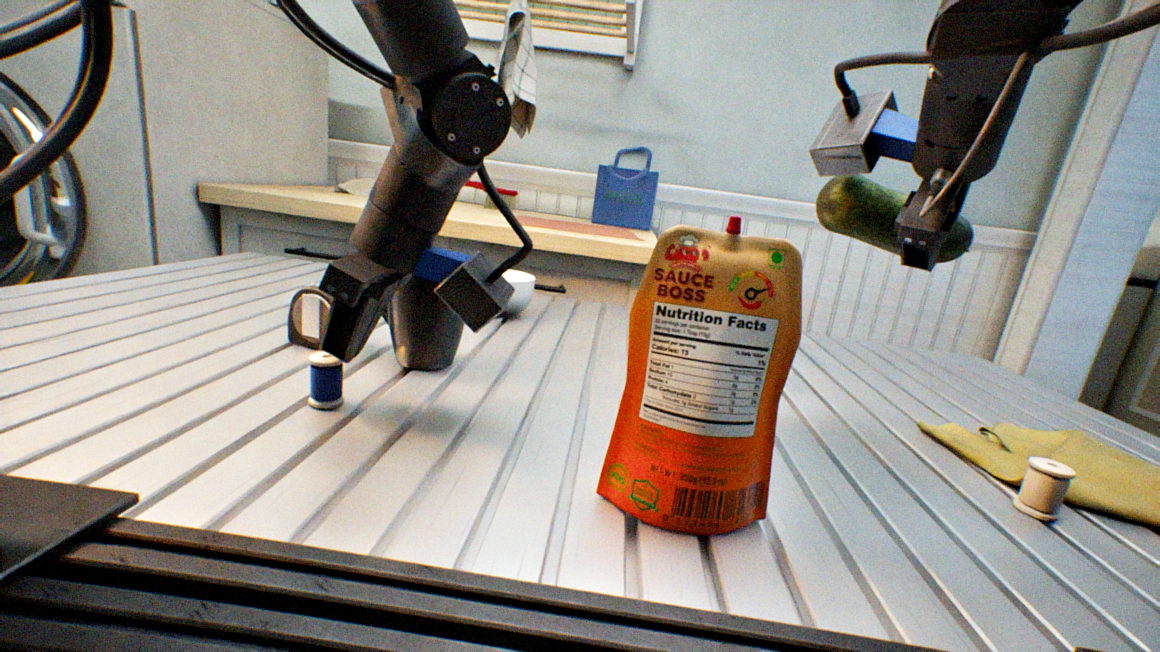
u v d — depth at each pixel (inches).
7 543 8.99
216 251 47.56
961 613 12.58
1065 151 60.72
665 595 11.73
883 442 21.68
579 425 20.67
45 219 39.00
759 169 63.57
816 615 11.75
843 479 18.12
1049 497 17.05
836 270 65.52
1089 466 19.79
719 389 13.29
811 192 63.75
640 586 11.98
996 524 16.83
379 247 15.90
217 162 46.27
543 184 65.38
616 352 28.97
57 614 8.32
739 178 63.99
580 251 43.05
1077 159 58.13
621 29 60.43
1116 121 54.64
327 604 8.99
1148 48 53.01
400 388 20.62
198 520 12.11
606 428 19.60
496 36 61.49
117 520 10.10
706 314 13.28
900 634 11.65
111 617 8.27
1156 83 53.38
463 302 16.20
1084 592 13.92
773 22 59.77
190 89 42.61
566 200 65.96
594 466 16.81
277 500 13.13
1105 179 55.67
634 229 59.76
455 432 17.80
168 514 12.18
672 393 13.57
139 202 40.03
